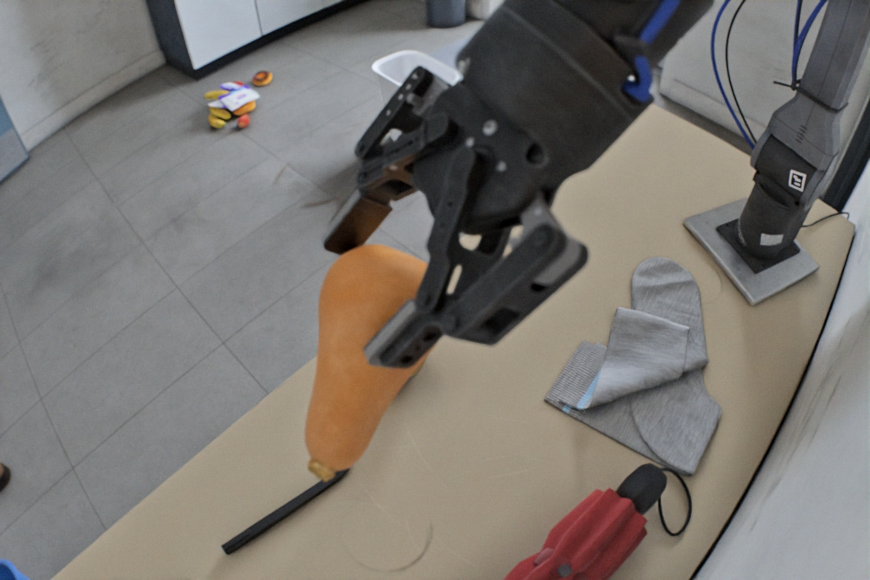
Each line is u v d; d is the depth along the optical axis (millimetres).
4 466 1174
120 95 2468
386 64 1848
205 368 1439
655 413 472
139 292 1614
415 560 403
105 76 2404
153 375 1423
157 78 2536
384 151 260
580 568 348
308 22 2760
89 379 1409
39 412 1330
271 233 1753
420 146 241
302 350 1475
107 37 2277
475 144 227
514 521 422
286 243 1723
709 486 428
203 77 2476
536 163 206
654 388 488
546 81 186
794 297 554
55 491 1179
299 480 446
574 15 191
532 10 184
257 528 409
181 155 2060
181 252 1716
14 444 1255
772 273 565
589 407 471
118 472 1233
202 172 1978
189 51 2282
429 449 464
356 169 1939
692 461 436
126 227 1809
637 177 679
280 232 1755
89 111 2404
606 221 629
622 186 668
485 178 219
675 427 462
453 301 222
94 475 1221
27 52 1946
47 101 2196
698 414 468
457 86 243
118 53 2387
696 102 2151
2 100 1887
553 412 483
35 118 2187
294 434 474
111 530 405
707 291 562
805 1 1489
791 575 209
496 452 461
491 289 204
